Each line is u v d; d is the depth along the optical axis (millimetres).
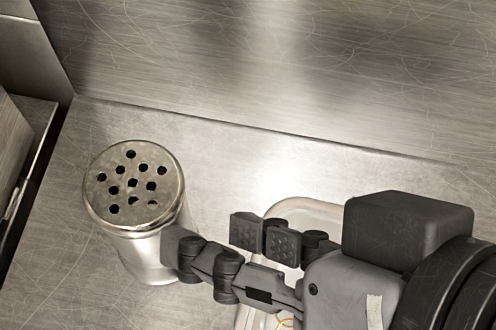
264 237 282
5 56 451
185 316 376
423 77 335
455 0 273
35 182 430
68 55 389
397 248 182
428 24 292
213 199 411
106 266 388
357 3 288
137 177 287
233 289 222
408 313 165
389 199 197
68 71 410
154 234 292
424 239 174
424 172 425
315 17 304
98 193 283
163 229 261
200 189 414
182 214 306
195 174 418
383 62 329
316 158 427
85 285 382
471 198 417
